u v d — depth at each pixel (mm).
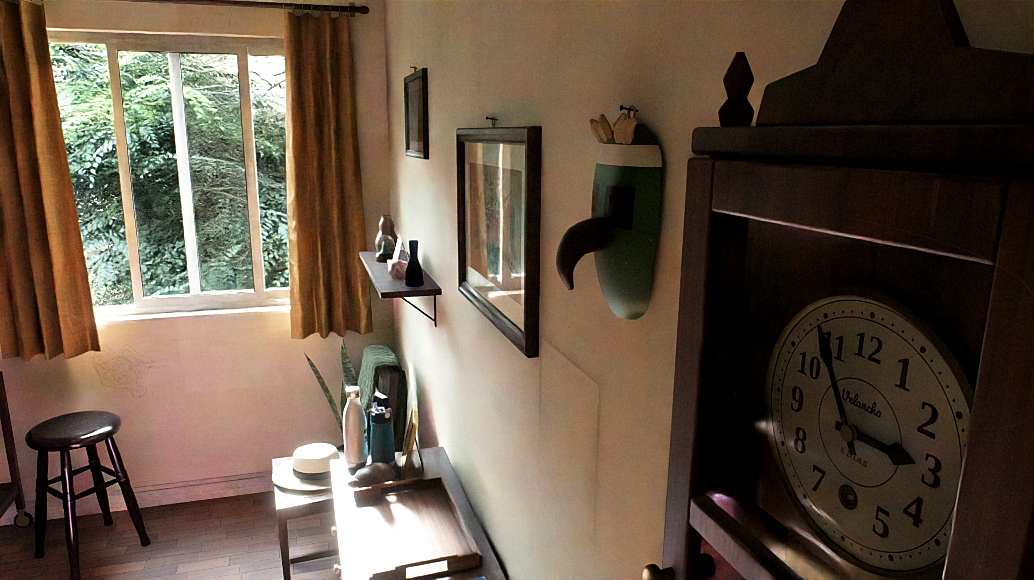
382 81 3274
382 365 2646
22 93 2787
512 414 1533
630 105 907
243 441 3440
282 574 2852
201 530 3161
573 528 1205
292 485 2670
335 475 2065
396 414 2699
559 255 894
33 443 2705
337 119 3226
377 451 2084
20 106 2768
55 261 2888
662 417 874
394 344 3570
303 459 2696
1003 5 420
